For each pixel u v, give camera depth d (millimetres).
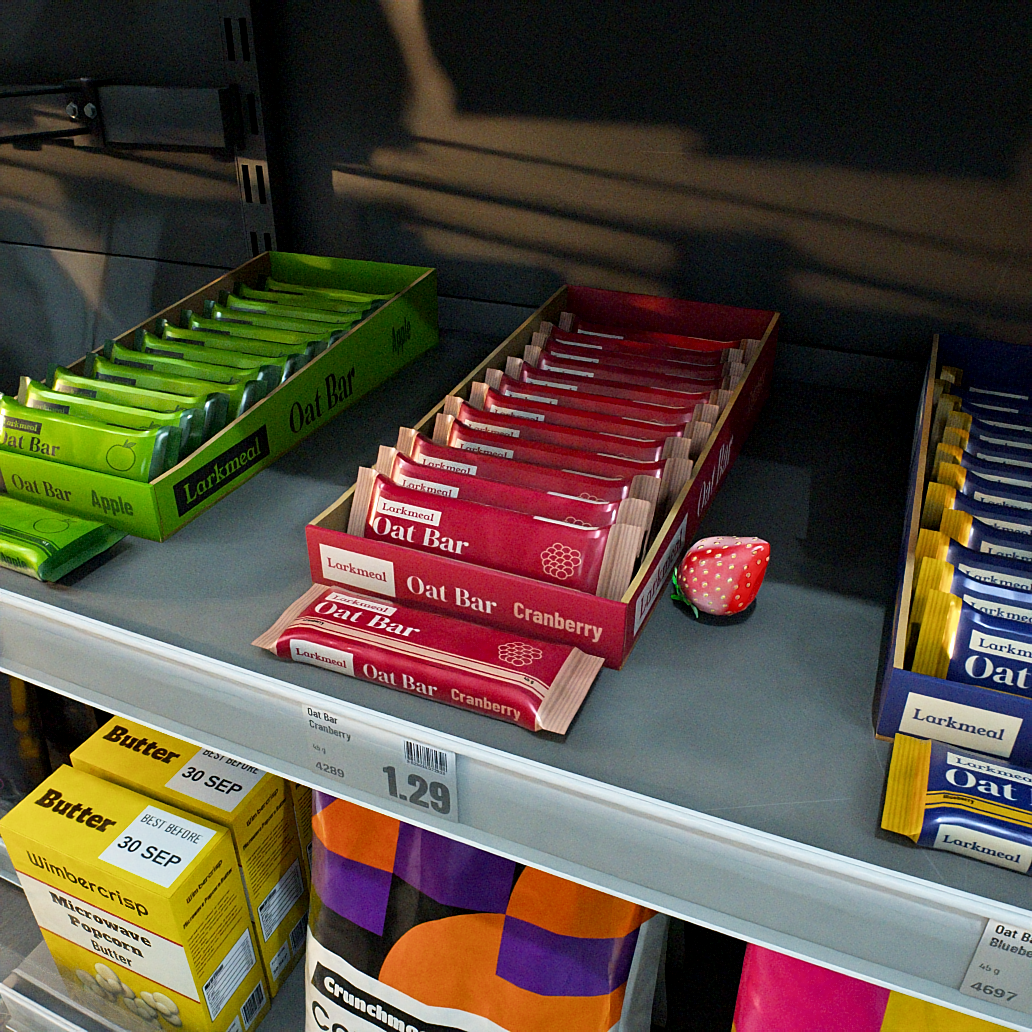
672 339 561
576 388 503
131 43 702
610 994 424
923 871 273
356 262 664
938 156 520
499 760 306
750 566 359
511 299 672
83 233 810
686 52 549
